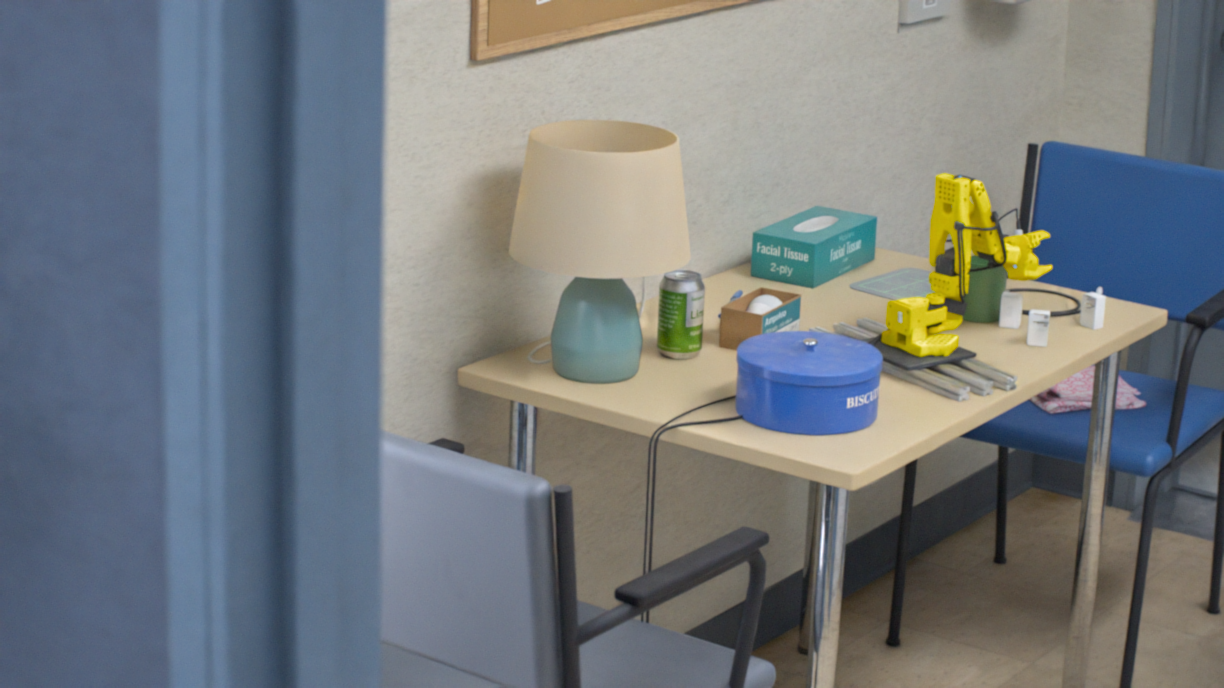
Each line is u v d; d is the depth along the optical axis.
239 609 1.568
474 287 3.803
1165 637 4.772
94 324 1.589
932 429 3.590
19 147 1.596
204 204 1.493
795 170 4.477
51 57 1.561
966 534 5.250
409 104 3.597
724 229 4.328
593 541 4.196
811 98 4.473
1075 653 4.332
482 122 3.739
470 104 3.708
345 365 1.605
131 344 1.573
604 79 3.963
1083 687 4.358
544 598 3.080
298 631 1.598
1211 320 4.362
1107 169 4.781
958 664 4.639
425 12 3.583
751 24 4.270
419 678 3.424
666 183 3.633
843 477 3.422
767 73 4.341
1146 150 5.196
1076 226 4.826
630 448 4.230
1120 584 5.016
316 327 1.555
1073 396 4.604
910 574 5.039
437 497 3.117
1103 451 4.225
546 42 3.797
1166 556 5.162
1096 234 4.807
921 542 5.159
